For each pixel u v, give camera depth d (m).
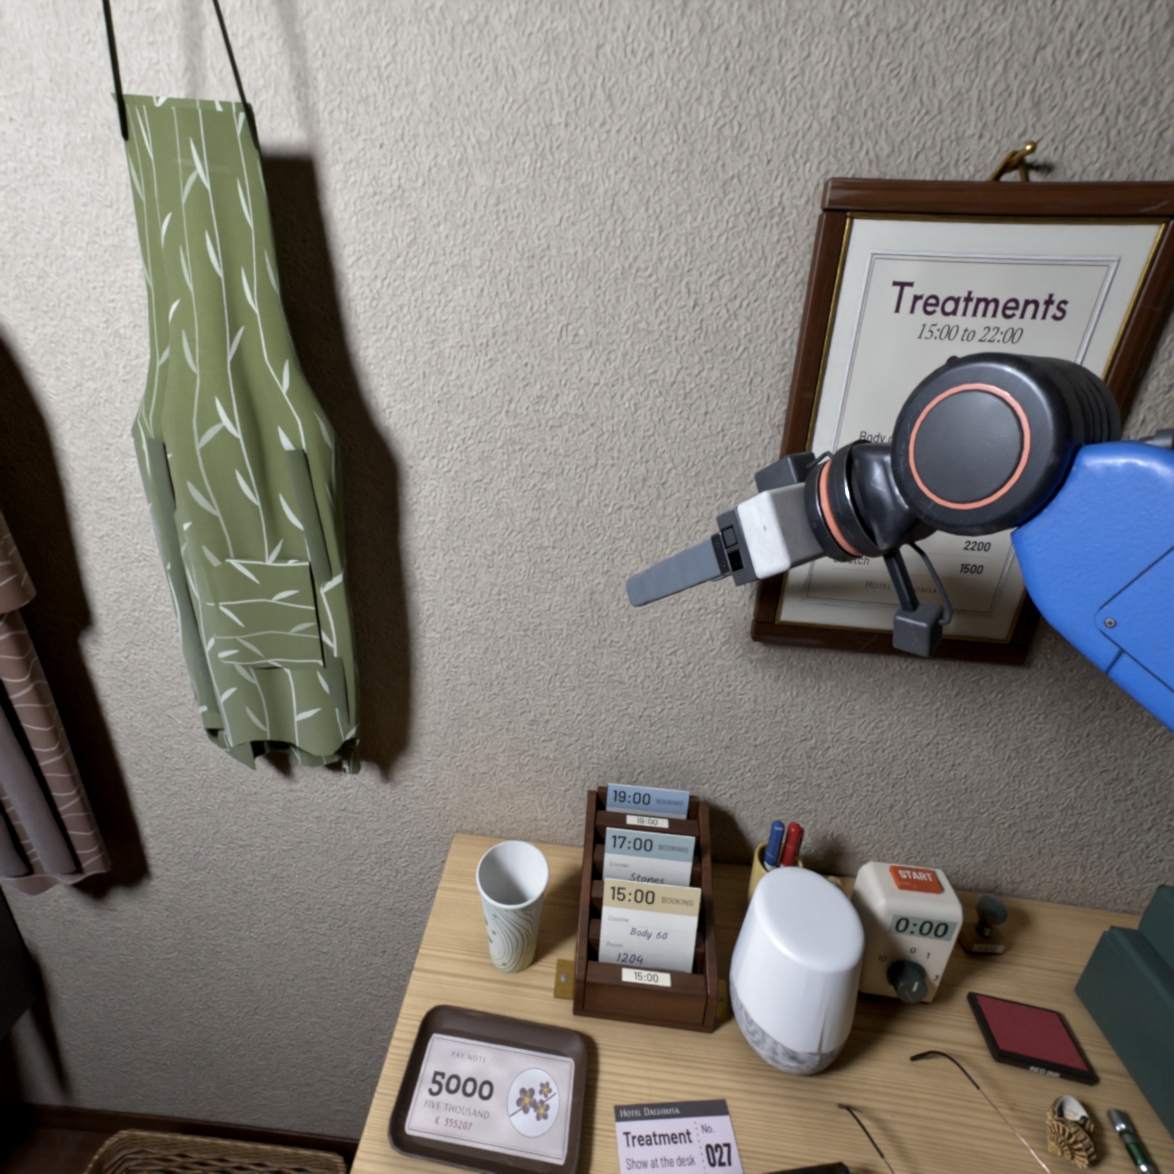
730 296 0.555
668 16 0.485
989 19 0.469
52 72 0.541
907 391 0.559
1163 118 0.483
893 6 0.471
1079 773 0.706
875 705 0.698
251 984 0.997
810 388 0.562
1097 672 0.658
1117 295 0.518
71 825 0.799
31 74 0.543
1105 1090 0.599
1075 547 0.281
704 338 0.570
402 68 0.513
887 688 0.688
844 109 0.496
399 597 0.702
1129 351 0.528
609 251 0.550
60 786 0.772
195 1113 1.152
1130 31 0.467
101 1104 1.165
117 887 0.937
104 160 0.562
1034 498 0.285
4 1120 1.197
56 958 1.013
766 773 0.746
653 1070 0.587
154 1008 1.043
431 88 0.517
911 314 0.536
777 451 0.602
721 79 0.496
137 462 0.670
